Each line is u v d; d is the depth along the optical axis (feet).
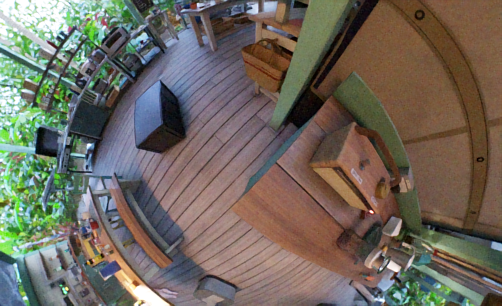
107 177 2.568
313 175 0.935
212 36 3.473
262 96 4.046
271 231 0.876
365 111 0.791
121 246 1.265
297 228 0.876
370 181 0.506
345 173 0.540
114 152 3.790
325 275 3.014
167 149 3.774
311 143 0.968
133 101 4.183
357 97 0.771
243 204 0.908
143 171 3.692
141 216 2.645
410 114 0.597
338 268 0.763
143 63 4.177
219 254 3.316
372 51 0.595
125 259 1.028
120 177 3.454
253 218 0.893
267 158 3.781
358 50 0.747
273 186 0.926
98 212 1.173
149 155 3.781
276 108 2.644
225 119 3.937
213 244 3.379
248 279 3.110
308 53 0.939
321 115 1.002
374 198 0.488
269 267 3.226
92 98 1.933
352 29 0.546
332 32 0.527
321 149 0.844
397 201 0.831
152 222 3.400
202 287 2.247
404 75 0.419
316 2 0.330
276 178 0.934
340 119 1.001
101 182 2.137
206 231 3.453
